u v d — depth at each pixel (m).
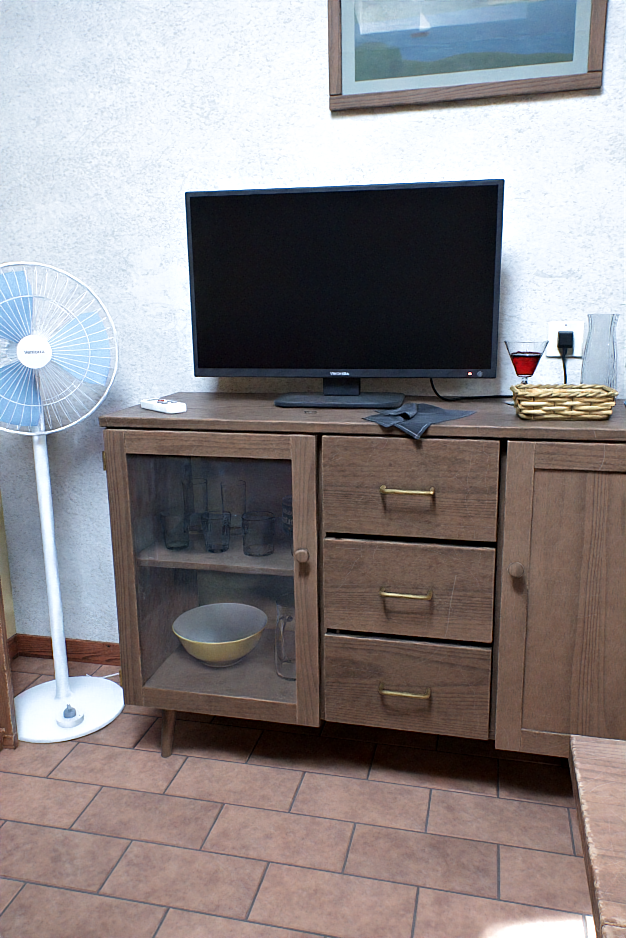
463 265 1.681
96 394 2.167
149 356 2.104
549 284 1.825
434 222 1.672
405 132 1.824
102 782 1.788
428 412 1.633
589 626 1.516
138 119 1.965
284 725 2.010
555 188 1.776
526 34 1.710
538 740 1.589
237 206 1.741
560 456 1.450
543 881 1.472
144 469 1.831
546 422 1.506
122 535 1.710
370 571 1.592
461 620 1.569
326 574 1.616
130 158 1.993
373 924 1.378
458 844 1.571
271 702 1.717
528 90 1.724
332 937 1.354
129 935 1.363
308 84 1.851
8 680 1.883
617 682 1.529
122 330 2.105
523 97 1.750
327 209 1.707
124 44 1.931
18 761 1.876
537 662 1.558
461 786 1.754
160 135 1.961
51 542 1.983
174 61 1.912
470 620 1.565
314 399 1.769
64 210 2.067
